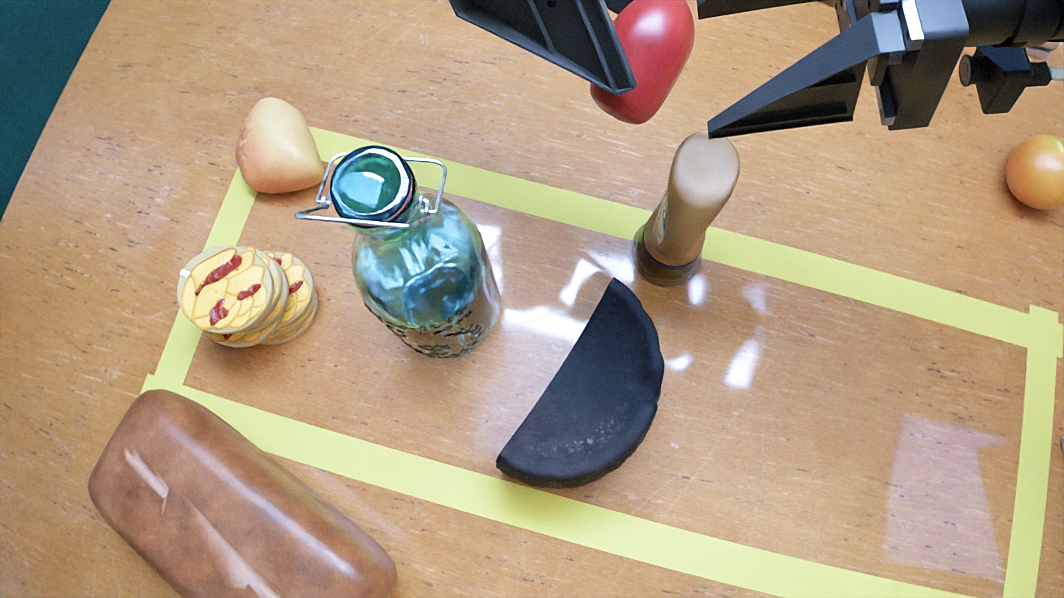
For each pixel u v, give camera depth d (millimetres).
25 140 863
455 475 517
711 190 400
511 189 585
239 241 581
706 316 546
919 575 481
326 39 639
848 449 511
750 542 494
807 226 565
